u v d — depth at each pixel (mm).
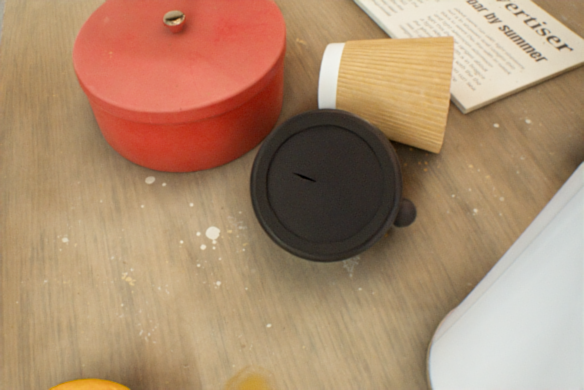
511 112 443
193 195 446
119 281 407
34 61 597
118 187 464
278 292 380
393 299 361
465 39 500
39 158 501
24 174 491
